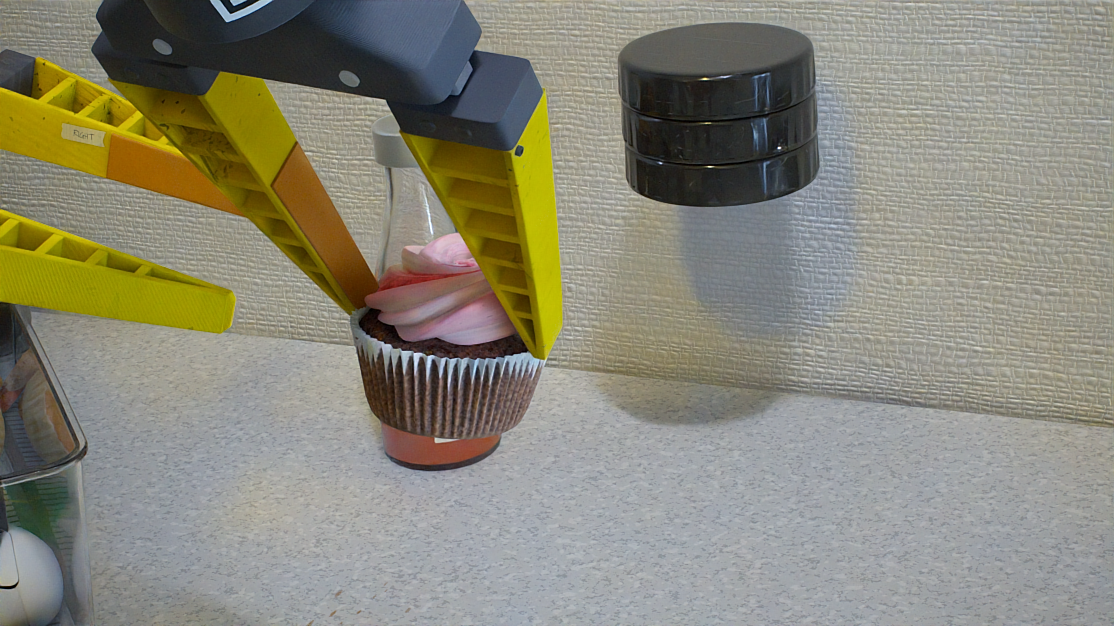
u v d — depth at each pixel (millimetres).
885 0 1001
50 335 1237
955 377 1060
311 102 1149
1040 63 983
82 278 678
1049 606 885
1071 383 1037
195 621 927
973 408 1063
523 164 589
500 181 594
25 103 763
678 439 1052
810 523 965
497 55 581
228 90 631
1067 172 997
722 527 968
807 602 903
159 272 686
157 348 1207
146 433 1106
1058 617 877
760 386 1106
